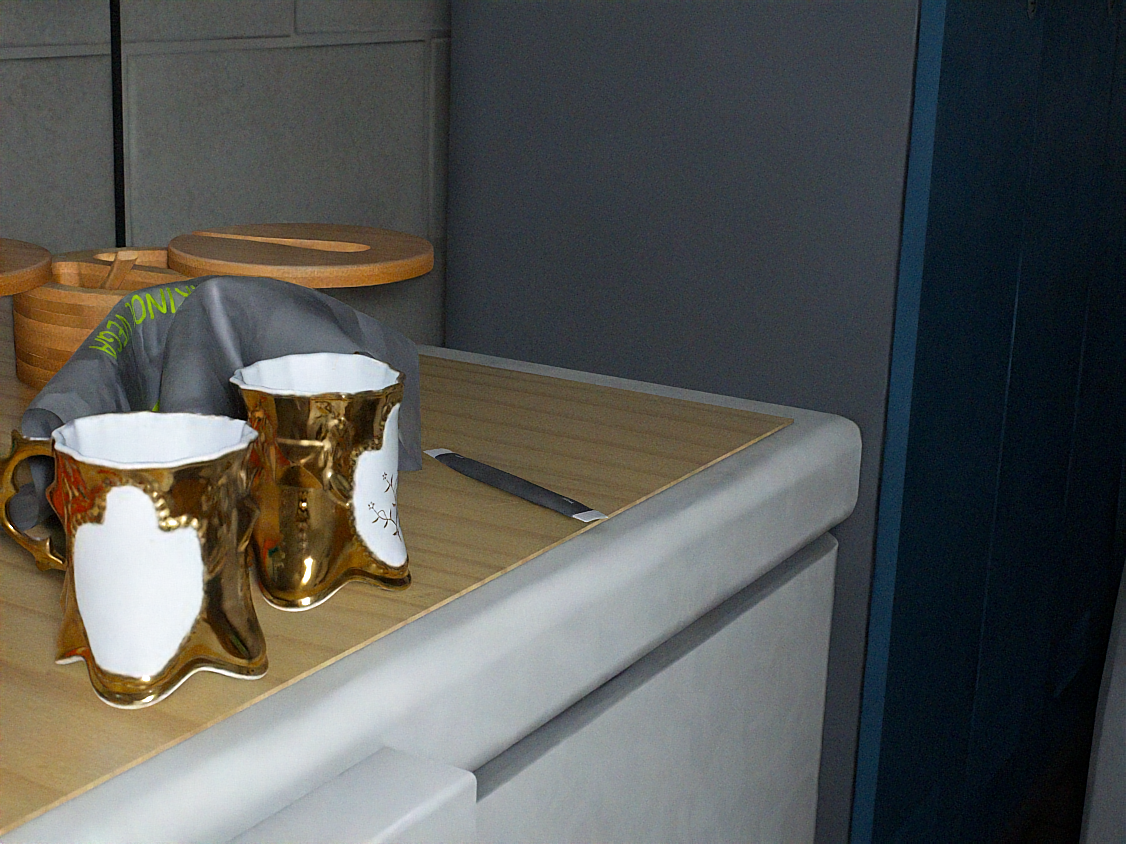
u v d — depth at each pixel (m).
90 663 0.529
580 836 0.691
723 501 0.760
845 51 1.474
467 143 1.684
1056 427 1.978
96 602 0.521
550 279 1.668
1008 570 1.895
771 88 1.515
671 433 0.840
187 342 0.686
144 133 1.346
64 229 1.292
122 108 1.238
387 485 0.611
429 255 0.928
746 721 0.825
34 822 0.456
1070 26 1.762
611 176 1.612
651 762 0.739
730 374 1.592
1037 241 1.783
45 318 0.860
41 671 0.545
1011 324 1.748
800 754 0.898
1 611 0.592
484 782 0.628
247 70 1.437
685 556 0.725
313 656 0.564
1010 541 1.882
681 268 1.595
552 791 0.664
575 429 0.841
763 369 1.574
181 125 1.380
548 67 1.622
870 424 1.532
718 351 1.593
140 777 0.483
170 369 0.673
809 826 0.928
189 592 0.520
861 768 1.610
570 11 1.598
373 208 1.617
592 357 1.662
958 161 1.520
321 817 0.504
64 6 1.256
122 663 0.519
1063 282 1.901
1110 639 0.980
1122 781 0.918
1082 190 1.909
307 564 0.599
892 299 1.499
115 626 0.519
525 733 0.634
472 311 1.721
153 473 0.506
